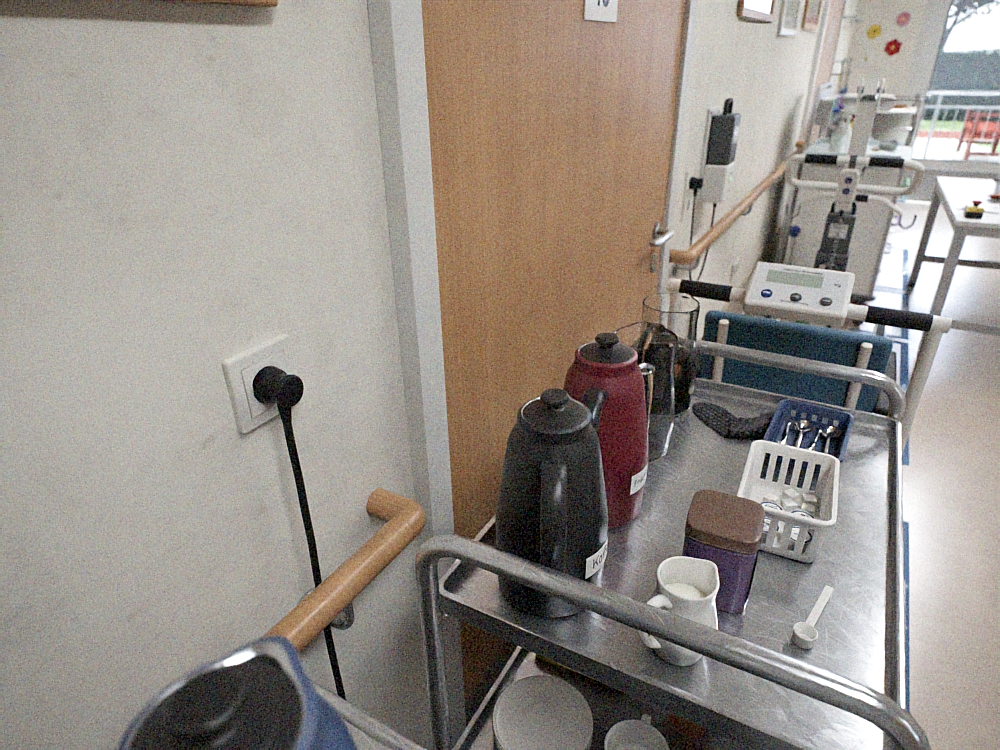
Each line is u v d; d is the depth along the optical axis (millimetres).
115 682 584
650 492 938
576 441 655
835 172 3454
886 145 3606
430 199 791
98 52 460
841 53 5678
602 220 1353
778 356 1137
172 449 583
